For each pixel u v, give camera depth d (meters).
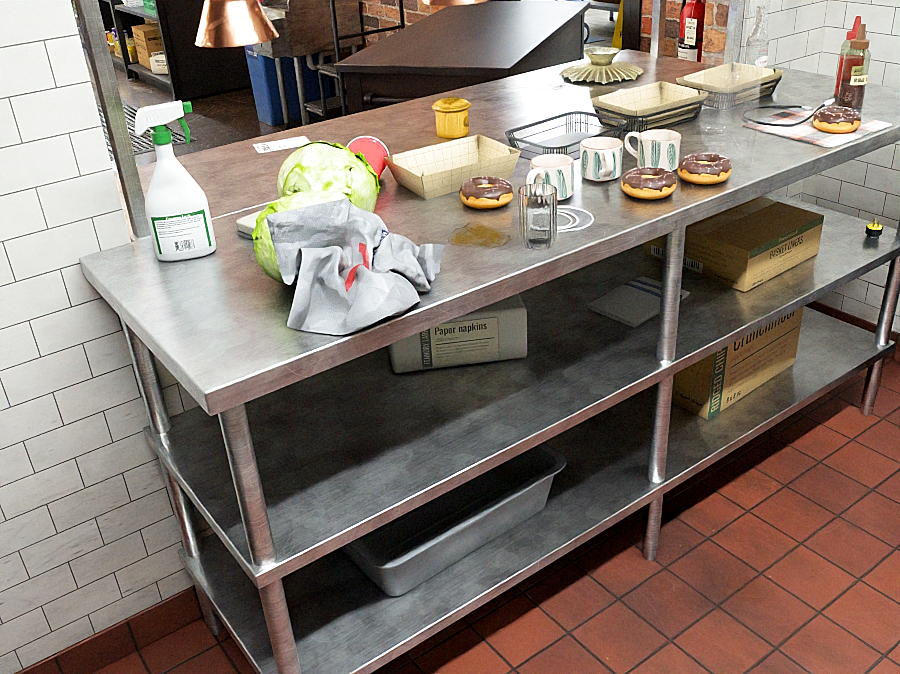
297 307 1.231
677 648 1.915
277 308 1.360
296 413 1.765
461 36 3.352
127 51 7.123
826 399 2.704
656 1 2.631
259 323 1.320
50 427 1.678
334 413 1.757
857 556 2.121
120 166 1.576
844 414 2.630
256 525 1.350
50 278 1.572
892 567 2.082
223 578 1.831
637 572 2.119
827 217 2.480
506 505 1.843
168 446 1.690
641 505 1.990
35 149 1.476
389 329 1.308
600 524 1.916
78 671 1.914
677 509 2.307
